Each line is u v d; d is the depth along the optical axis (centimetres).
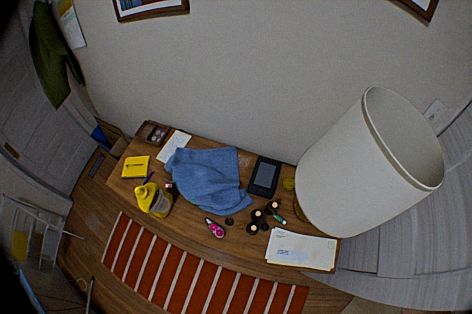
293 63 33.5
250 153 65.4
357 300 77.8
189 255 100.3
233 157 63.1
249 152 65.6
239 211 52.2
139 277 80.3
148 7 27.0
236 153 63.9
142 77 51.1
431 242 20.5
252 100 46.7
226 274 95.2
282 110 46.3
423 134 20.3
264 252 44.8
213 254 103.6
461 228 12.5
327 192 24.6
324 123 44.9
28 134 43.9
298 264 42.2
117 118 94.6
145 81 52.6
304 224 50.7
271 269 100.0
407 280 20.9
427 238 22.5
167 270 89.9
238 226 48.6
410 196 13.6
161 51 39.5
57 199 76.2
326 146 26.2
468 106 15.8
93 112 109.1
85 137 121.1
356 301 77.3
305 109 43.2
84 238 81.6
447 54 14.4
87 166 126.6
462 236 11.1
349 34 23.8
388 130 29.0
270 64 35.6
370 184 17.2
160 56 41.2
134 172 54.6
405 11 14.6
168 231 108.9
